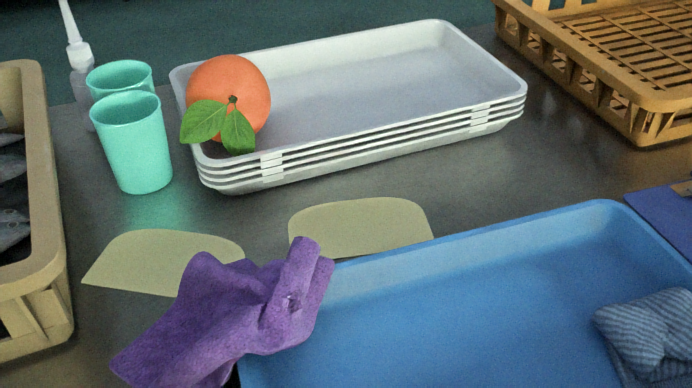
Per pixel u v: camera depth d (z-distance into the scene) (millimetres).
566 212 609
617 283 578
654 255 576
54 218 509
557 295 568
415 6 3251
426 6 3248
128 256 619
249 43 2938
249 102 663
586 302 561
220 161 636
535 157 741
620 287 574
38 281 465
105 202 689
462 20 3099
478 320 547
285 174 672
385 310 558
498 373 504
